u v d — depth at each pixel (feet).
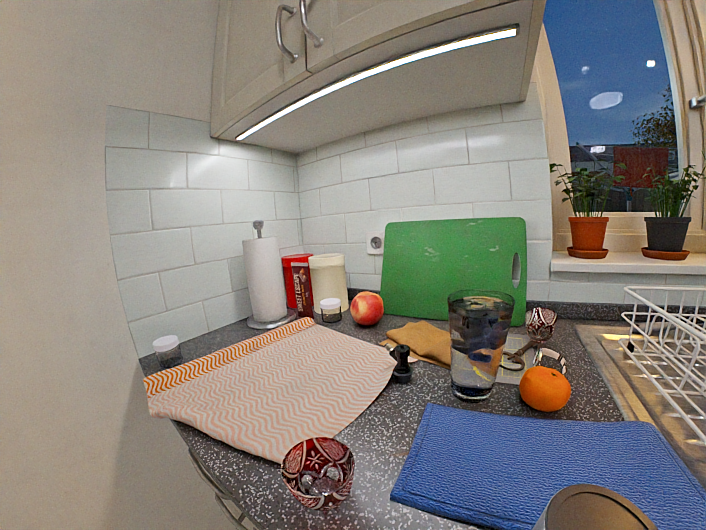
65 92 0.839
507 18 0.689
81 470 0.863
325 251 2.773
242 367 1.342
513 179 1.621
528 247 1.646
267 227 2.473
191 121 1.654
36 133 0.757
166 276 1.591
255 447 0.713
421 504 0.494
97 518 0.844
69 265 0.993
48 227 0.879
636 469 0.373
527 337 1.352
